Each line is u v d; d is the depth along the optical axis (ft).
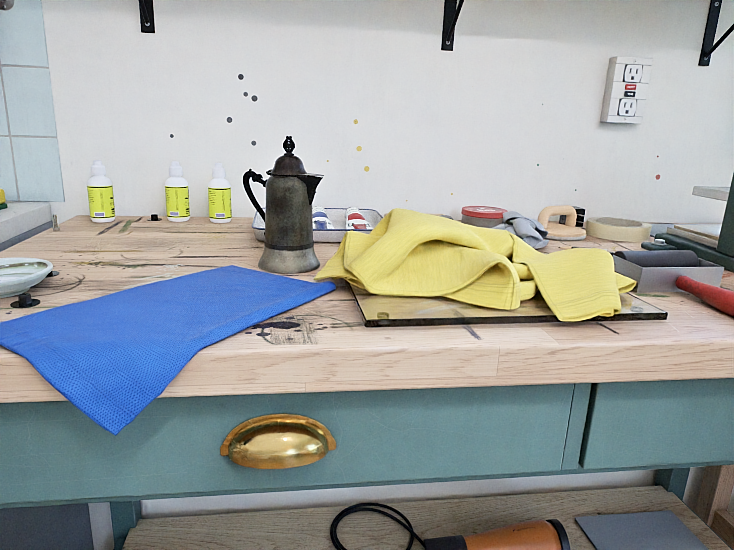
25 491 1.547
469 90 3.269
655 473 4.320
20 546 2.726
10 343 1.371
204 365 1.410
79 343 1.381
